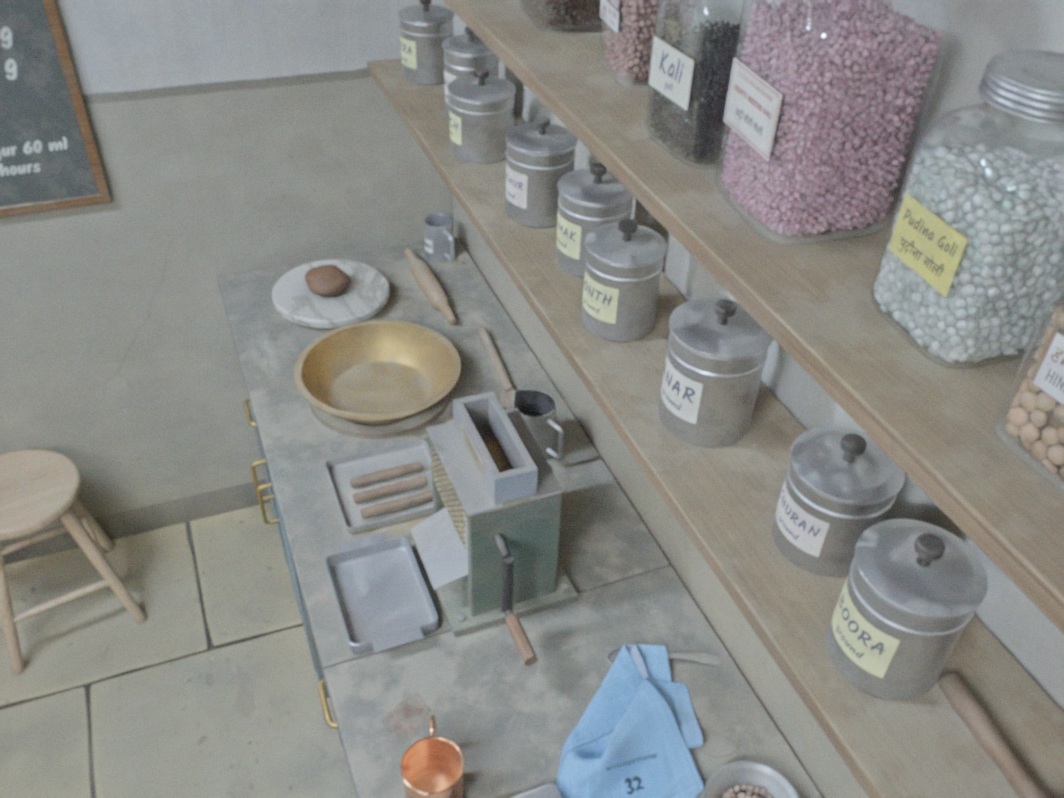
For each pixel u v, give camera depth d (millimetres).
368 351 2091
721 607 1549
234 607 2622
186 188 2230
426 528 1616
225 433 2705
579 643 1551
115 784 2216
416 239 2553
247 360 2084
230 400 2642
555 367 2047
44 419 2459
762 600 985
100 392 2473
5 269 2186
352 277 2284
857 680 899
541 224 1551
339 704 1445
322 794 2221
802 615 973
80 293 2288
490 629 1564
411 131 1853
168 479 2728
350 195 2401
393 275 2373
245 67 2115
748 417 1160
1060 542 597
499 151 1722
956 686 890
